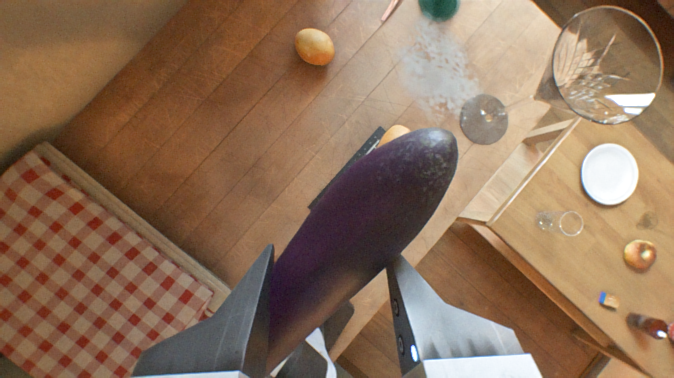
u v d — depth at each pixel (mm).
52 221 334
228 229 389
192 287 346
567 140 823
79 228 336
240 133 390
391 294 123
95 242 337
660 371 846
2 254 329
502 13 420
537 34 424
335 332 385
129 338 339
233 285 390
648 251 823
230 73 390
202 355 86
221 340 90
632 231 839
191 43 386
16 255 331
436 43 411
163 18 375
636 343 840
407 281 111
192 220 385
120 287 339
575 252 825
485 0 418
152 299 340
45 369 331
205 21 387
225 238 389
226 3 389
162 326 341
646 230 843
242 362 85
